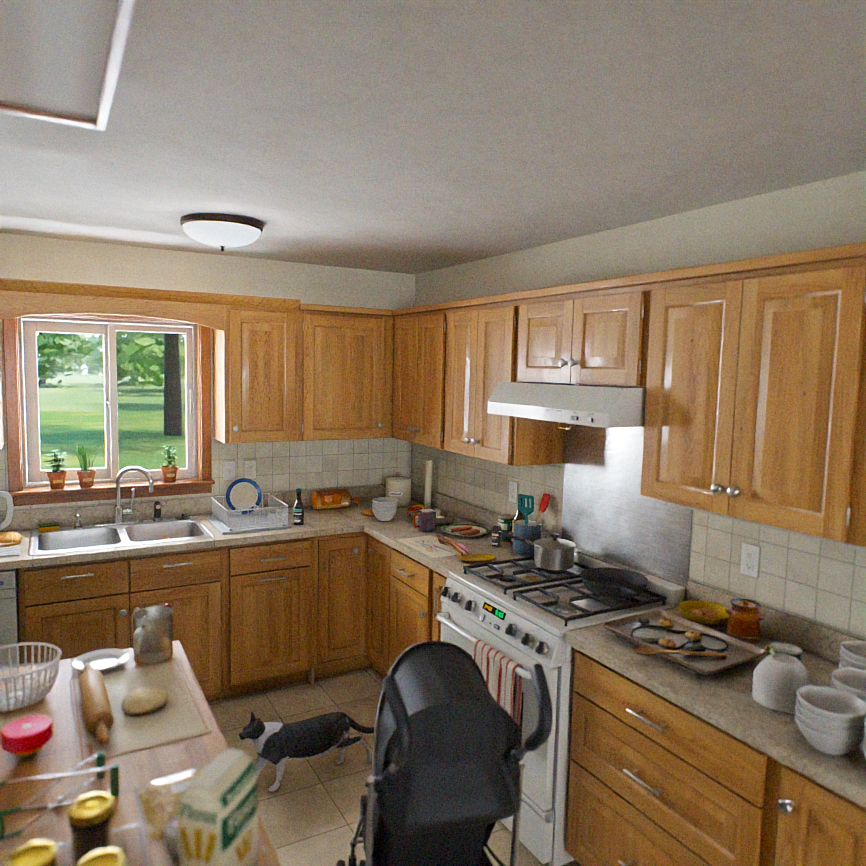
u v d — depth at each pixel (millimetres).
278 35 1286
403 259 3926
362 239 3336
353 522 3894
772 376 1969
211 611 3487
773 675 1831
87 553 3150
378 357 4122
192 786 1092
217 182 2345
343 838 2597
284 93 1561
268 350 3788
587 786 2295
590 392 2493
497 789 1747
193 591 3433
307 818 2706
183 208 2755
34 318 3577
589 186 2284
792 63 1351
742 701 1868
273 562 3626
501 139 1838
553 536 2999
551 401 2644
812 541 2201
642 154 1936
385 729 1799
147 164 2150
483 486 3883
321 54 1361
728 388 2097
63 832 1287
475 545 3451
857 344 1758
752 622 2264
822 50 1295
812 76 1408
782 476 1950
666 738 1990
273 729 2857
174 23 1250
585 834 2317
